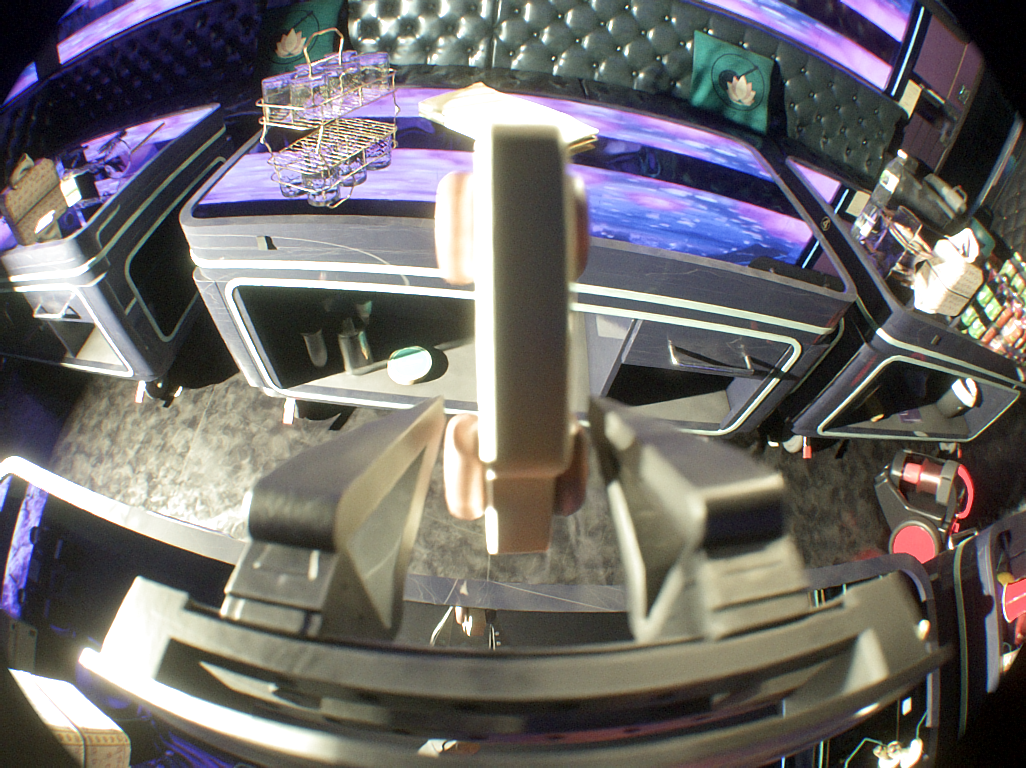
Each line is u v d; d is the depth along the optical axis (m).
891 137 1.586
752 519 0.069
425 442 0.126
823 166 1.596
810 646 0.051
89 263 0.598
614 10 1.442
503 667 0.055
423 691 0.052
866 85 1.426
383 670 0.054
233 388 1.079
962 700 0.260
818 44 1.425
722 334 0.708
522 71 1.660
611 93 1.615
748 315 0.660
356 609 0.077
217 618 0.060
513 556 0.917
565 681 0.053
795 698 0.064
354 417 1.075
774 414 1.215
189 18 1.272
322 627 0.060
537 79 1.588
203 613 0.061
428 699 0.052
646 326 0.707
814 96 1.577
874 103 1.473
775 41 1.401
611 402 0.132
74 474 0.829
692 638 0.059
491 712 0.055
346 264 0.623
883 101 1.446
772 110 1.692
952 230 1.331
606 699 0.052
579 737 0.067
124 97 1.514
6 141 1.020
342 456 0.090
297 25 1.354
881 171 1.760
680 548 0.103
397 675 0.054
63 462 0.838
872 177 1.816
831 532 0.990
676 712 0.065
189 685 0.052
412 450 0.114
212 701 0.057
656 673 0.053
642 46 1.563
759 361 0.757
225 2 1.267
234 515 0.881
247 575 0.064
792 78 1.529
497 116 0.807
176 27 1.298
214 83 1.612
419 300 1.101
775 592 0.060
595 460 1.074
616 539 0.959
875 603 0.054
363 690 0.052
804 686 0.062
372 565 0.101
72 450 0.868
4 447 0.788
